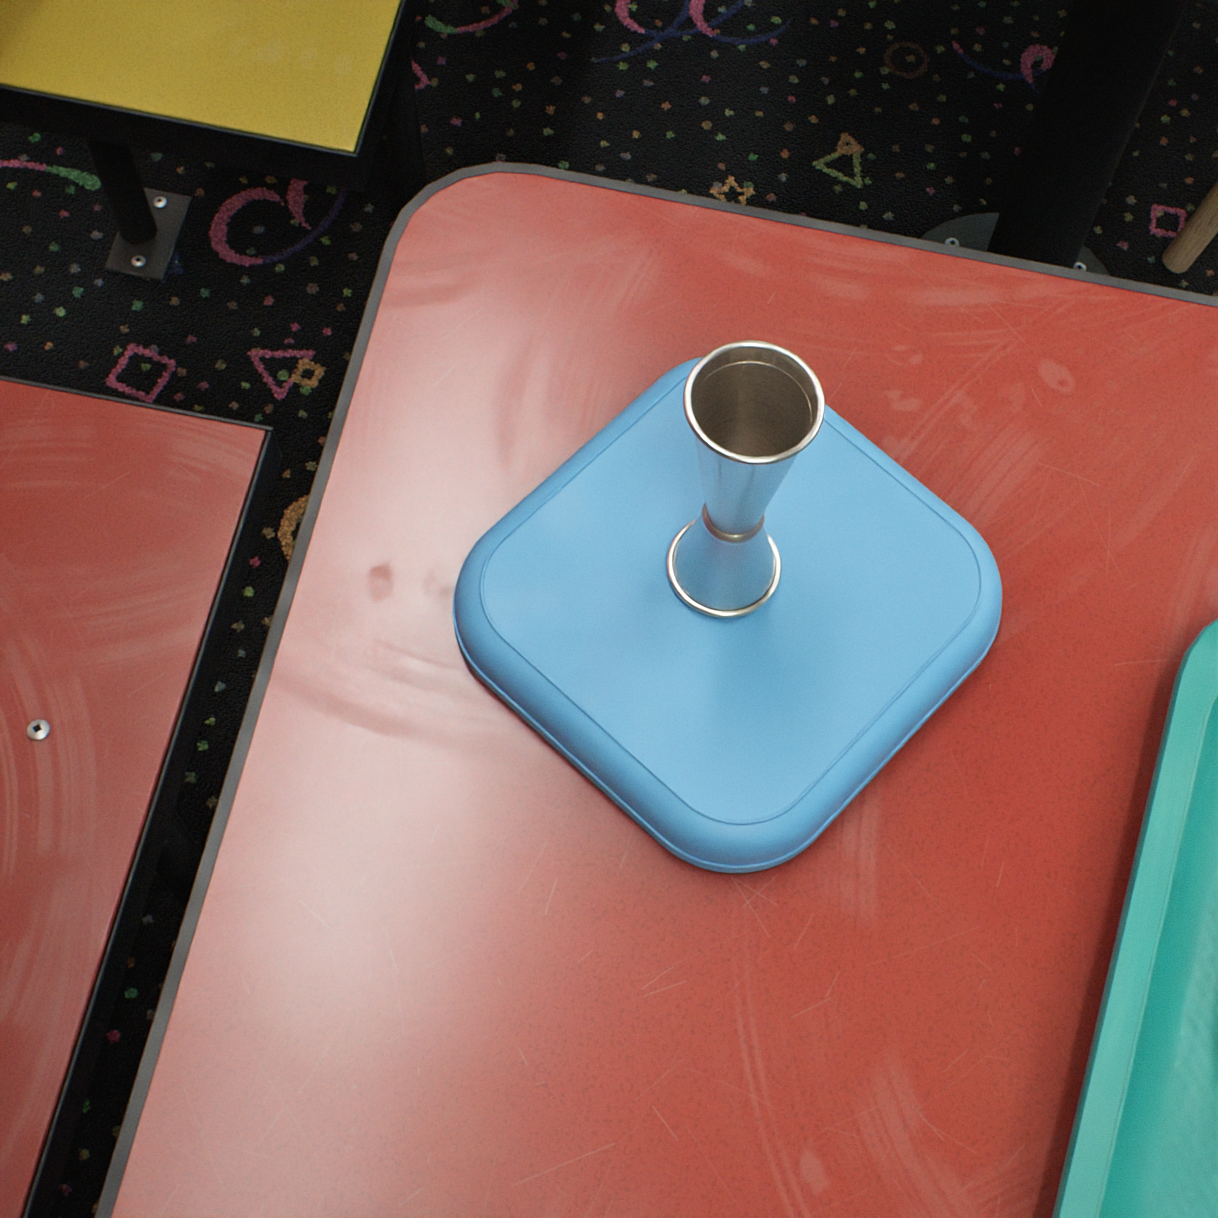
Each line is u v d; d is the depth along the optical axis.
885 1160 0.634
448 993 0.641
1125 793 0.698
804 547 0.696
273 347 1.575
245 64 1.141
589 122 1.705
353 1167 0.615
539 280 0.760
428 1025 0.636
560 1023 0.641
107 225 1.605
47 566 0.996
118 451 1.027
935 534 0.704
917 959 0.664
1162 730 0.710
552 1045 0.637
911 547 0.701
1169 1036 0.656
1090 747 0.704
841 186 1.706
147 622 0.989
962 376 0.764
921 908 0.671
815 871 0.672
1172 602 0.733
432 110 1.691
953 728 0.701
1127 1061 0.637
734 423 0.619
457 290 0.754
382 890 0.653
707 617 0.680
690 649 0.674
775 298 0.769
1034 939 0.671
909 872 0.676
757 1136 0.633
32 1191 0.871
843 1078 0.644
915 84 1.764
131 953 1.360
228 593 1.015
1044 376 0.768
